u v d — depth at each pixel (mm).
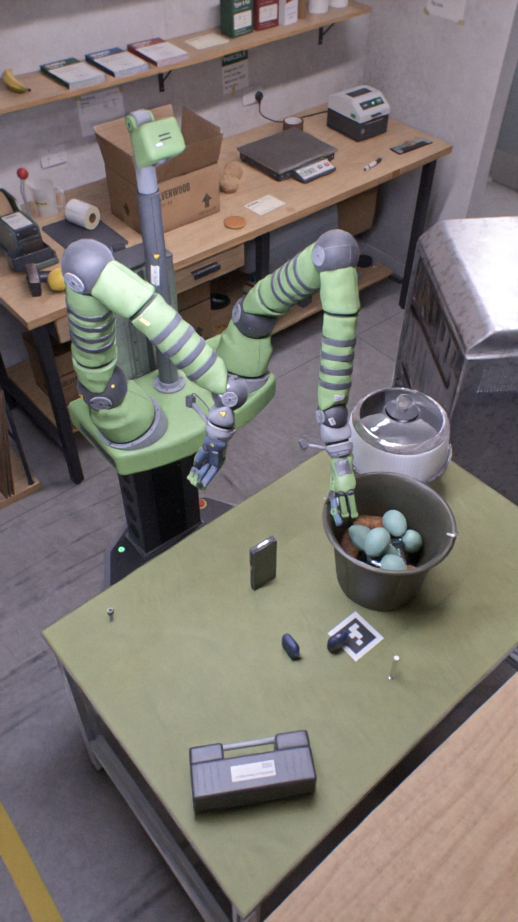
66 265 1427
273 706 1725
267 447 3409
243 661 1803
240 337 2005
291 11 3264
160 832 2071
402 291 4115
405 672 1788
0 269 2775
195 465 1673
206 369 1502
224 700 1735
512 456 2821
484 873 881
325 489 2194
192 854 2231
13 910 2142
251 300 1916
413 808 927
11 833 2273
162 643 1836
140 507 2462
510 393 2590
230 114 3553
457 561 2016
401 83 3809
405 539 1901
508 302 2524
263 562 1882
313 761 1568
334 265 1635
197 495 2630
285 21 3267
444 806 929
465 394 2576
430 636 1856
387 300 4245
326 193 3219
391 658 1813
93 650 1823
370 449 2008
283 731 1685
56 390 2861
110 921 2121
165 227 2960
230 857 1512
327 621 1882
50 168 3121
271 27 3254
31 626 2752
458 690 1759
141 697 1739
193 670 1786
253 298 1909
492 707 1017
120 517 3113
